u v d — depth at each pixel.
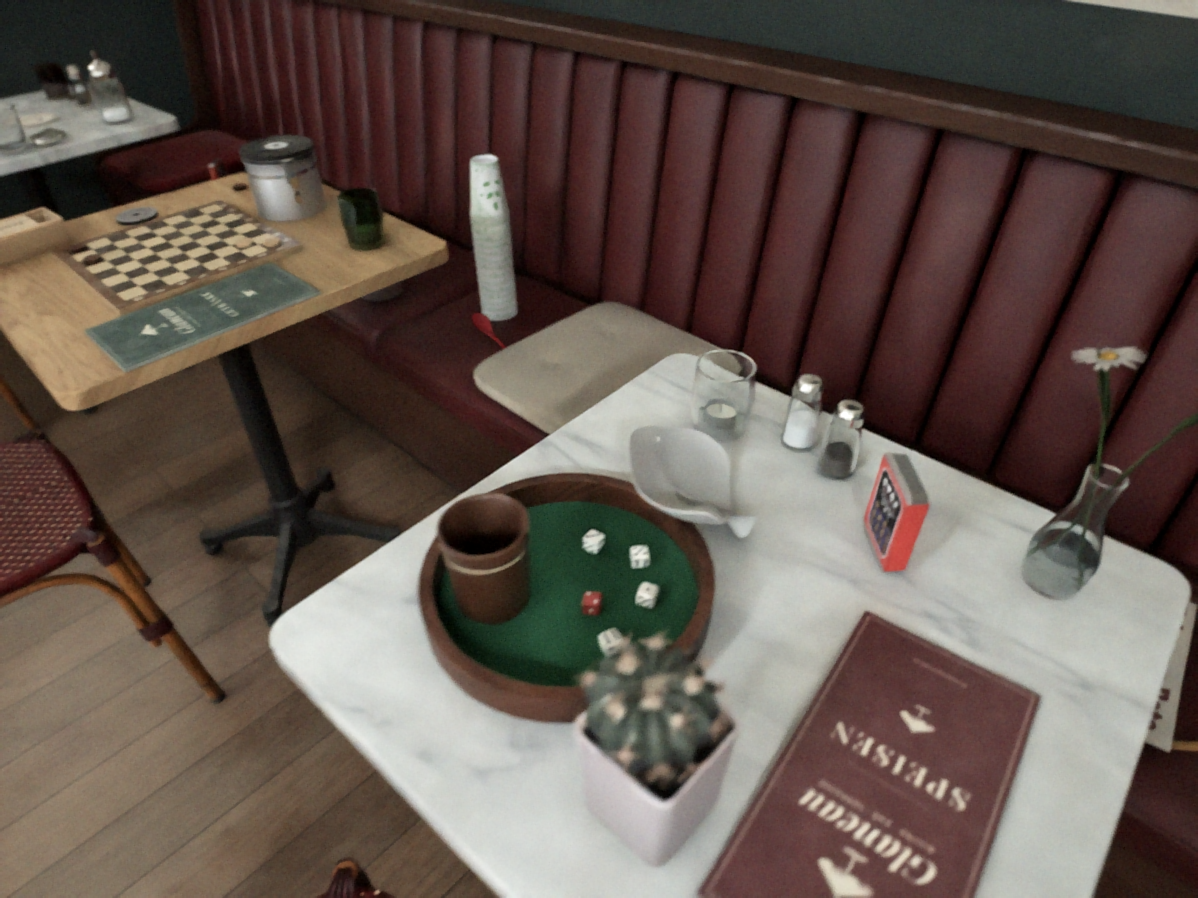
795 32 1.277
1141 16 0.954
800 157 1.268
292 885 1.168
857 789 0.538
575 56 1.536
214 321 1.058
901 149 1.154
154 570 1.675
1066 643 0.643
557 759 0.562
